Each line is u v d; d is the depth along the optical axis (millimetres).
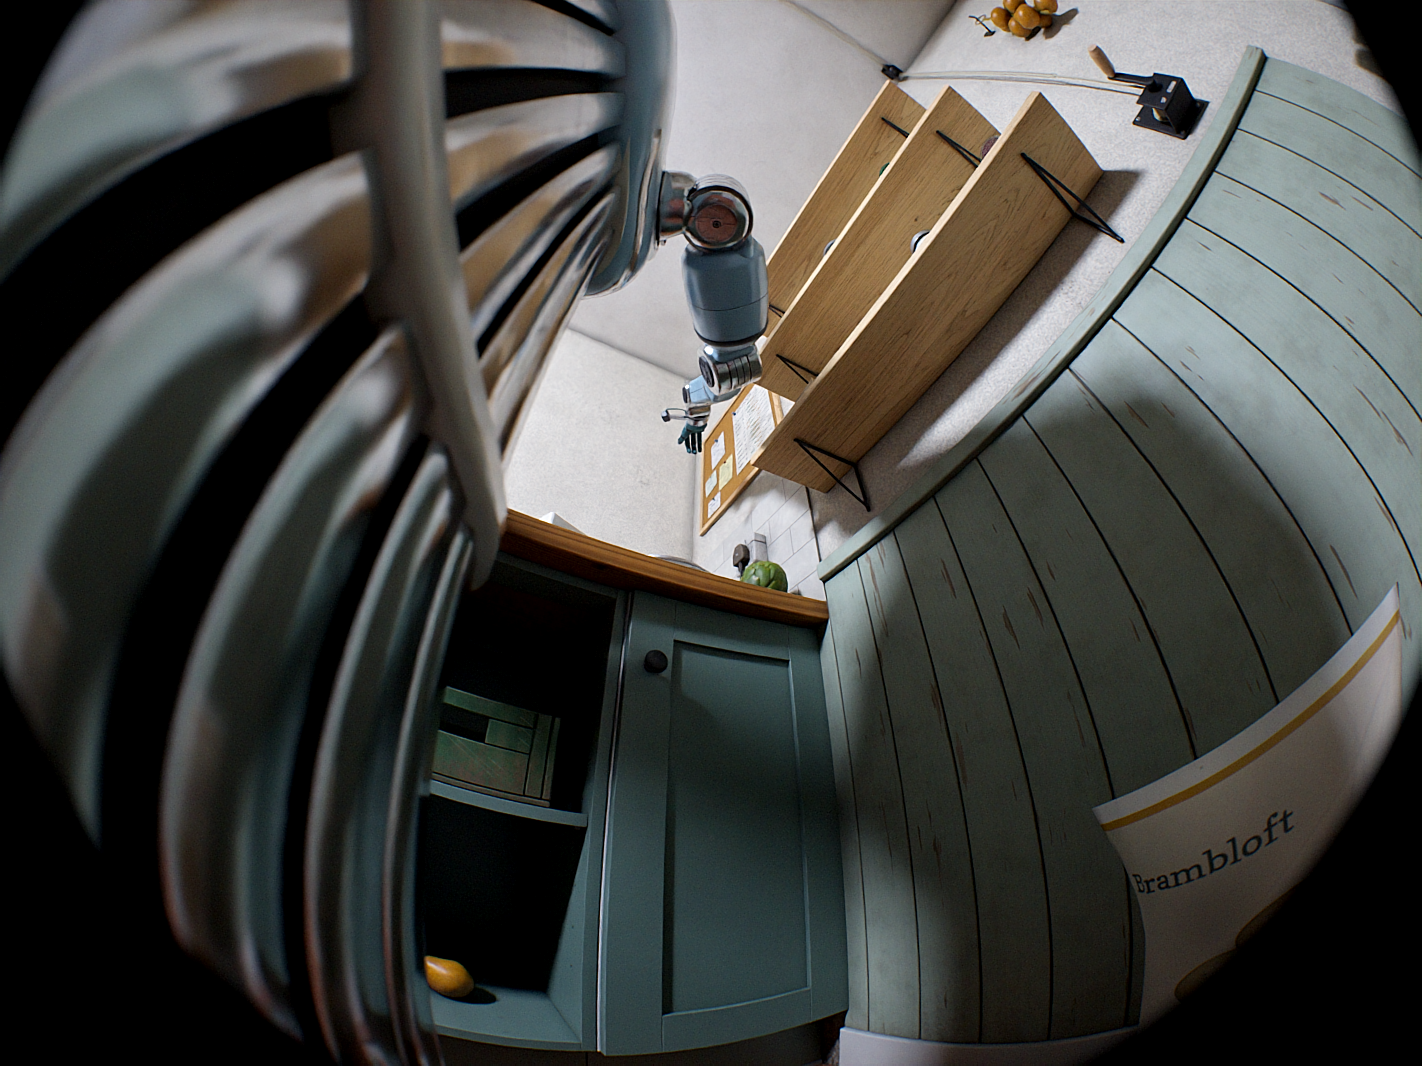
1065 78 566
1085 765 262
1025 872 232
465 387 129
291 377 79
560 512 1328
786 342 1039
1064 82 569
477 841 570
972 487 583
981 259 595
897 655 575
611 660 573
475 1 88
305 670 59
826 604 771
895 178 787
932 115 696
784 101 1408
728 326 634
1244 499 223
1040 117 443
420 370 111
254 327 50
